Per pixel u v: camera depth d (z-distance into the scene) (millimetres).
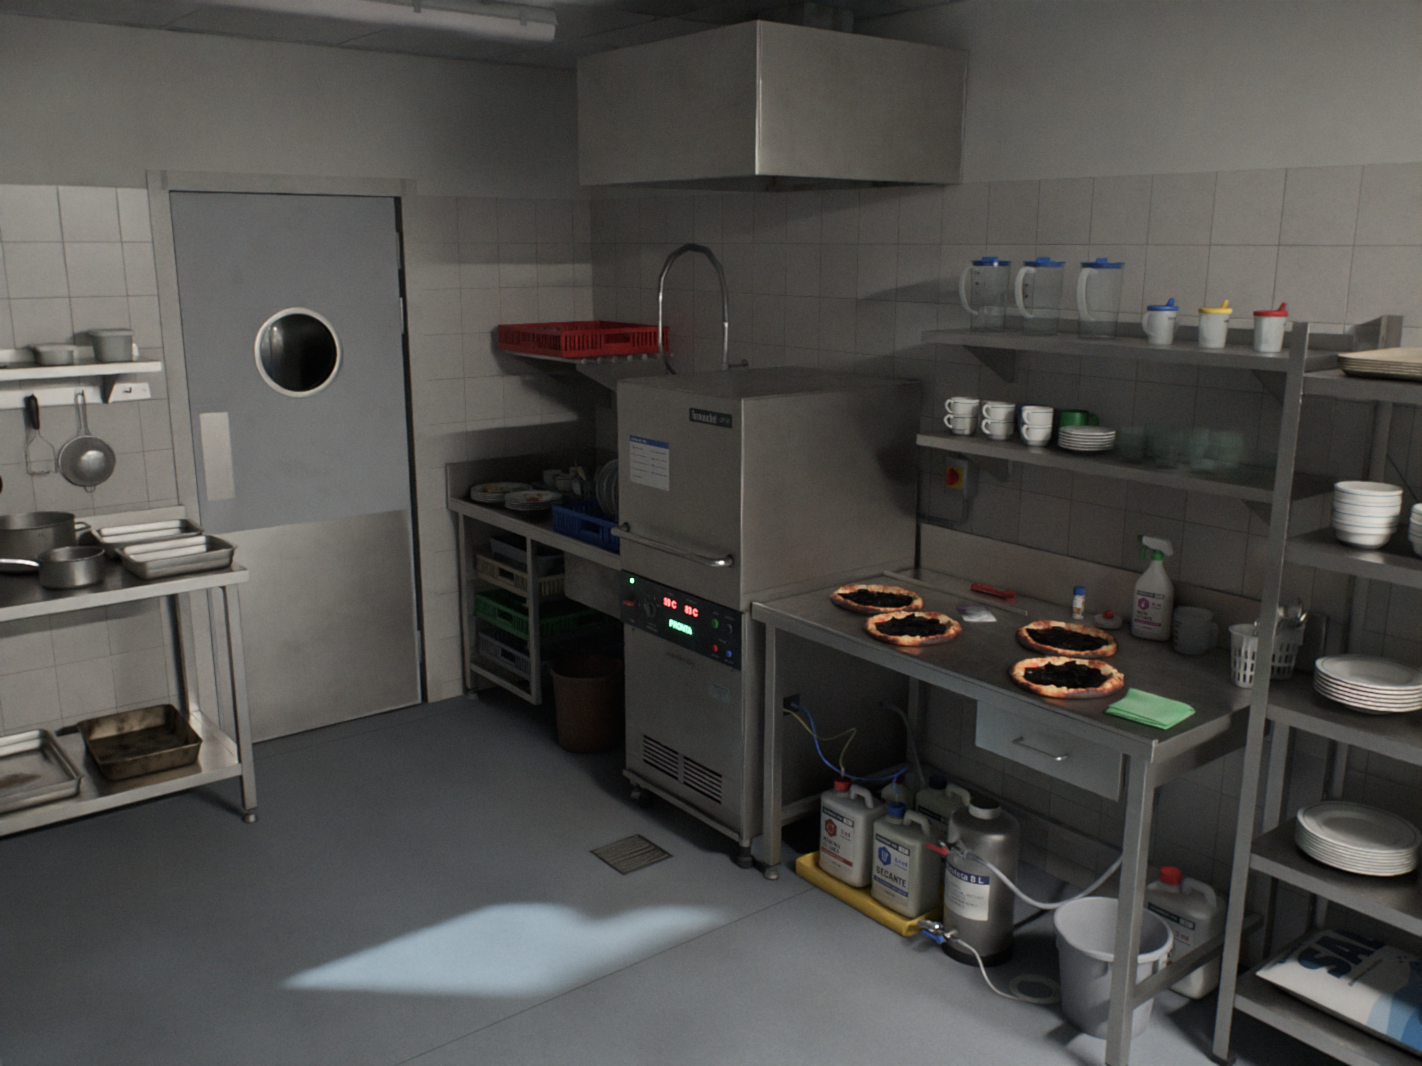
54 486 4213
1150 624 3312
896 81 3486
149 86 4170
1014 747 2961
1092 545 3551
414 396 4960
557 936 3491
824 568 3808
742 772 3754
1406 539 2699
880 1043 3028
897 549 4000
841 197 4138
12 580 3845
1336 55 2841
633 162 3651
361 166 4665
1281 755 3100
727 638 3694
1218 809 3353
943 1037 3051
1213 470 3067
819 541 3773
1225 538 3225
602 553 4239
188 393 4430
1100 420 3472
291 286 4585
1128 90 3262
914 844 3497
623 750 4772
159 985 3257
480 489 5091
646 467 3897
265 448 4634
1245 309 3096
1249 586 3192
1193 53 3108
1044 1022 3111
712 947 3439
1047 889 3752
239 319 4491
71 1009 3154
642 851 3992
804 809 3840
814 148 3345
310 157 4542
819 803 3878
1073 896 3371
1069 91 3401
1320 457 3001
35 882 3779
